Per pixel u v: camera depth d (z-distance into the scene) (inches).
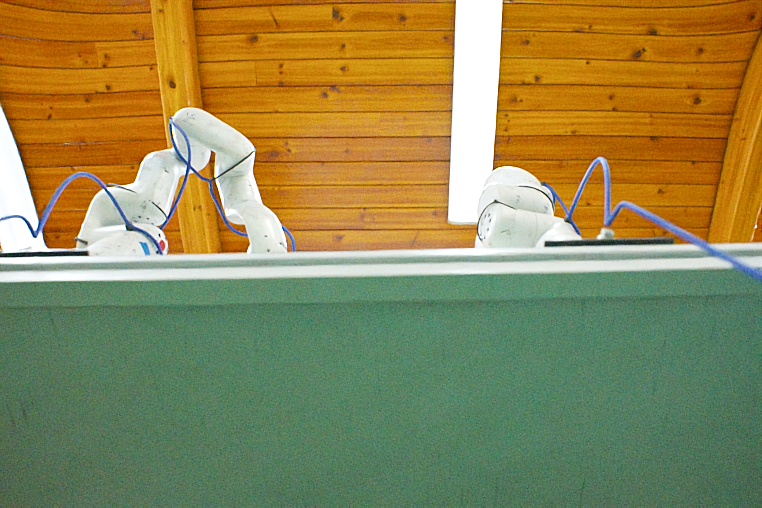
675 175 99.22
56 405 26.00
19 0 88.66
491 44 88.17
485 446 26.67
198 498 28.27
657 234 103.74
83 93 93.97
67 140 97.17
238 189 40.17
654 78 92.54
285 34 90.39
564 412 25.86
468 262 22.75
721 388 25.38
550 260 22.82
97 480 27.89
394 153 98.01
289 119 95.82
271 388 25.40
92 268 23.09
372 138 97.01
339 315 23.89
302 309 23.79
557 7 88.38
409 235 104.10
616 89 93.41
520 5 88.38
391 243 104.75
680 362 24.79
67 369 25.16
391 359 24.76
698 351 24.56
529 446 26.67
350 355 24.68
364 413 25.93
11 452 27.04
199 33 90.21
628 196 100.87
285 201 101.61
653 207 101.65
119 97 94.24
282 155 98.28
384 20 89.51
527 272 21.49
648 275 21.49
